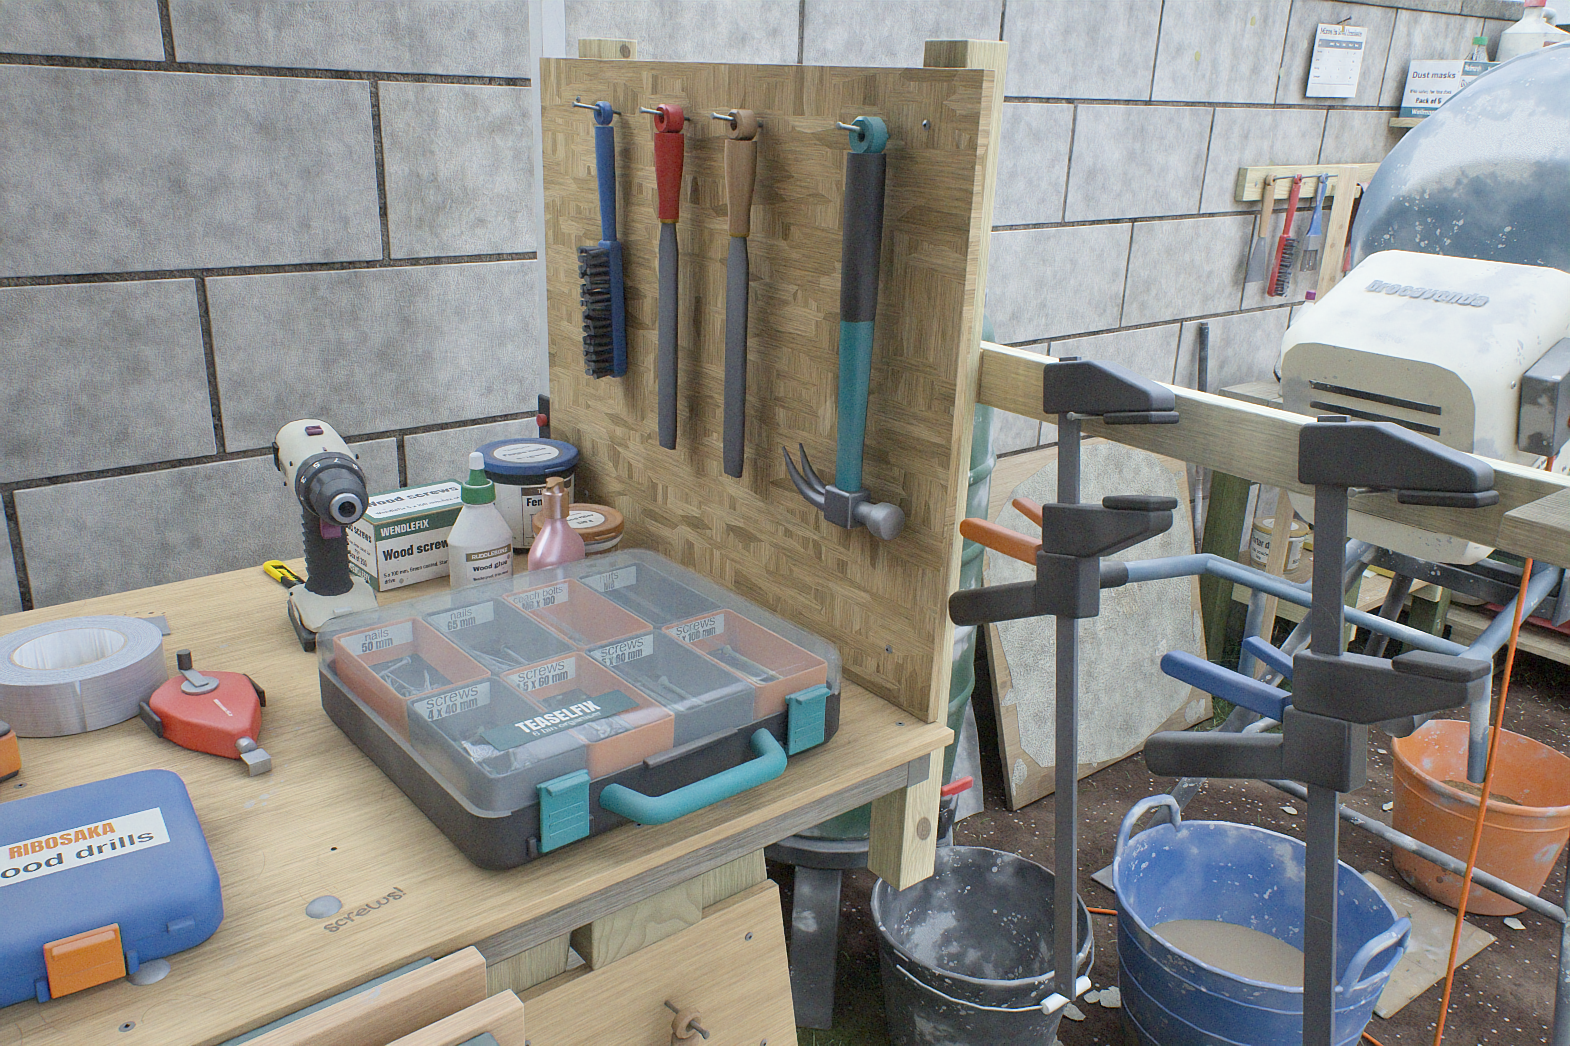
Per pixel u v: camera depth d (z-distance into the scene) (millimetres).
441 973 747
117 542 1503
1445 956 2151
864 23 1986
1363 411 1621
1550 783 2342
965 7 2110
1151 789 2627
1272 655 807
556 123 1344
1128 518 862
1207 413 864
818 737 983
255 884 819
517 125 1670
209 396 1523
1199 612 2899
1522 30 3194
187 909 745
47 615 1196
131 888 746
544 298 1503
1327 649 782
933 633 1029
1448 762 2450
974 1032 1718
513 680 926
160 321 1464
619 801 856
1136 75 2438
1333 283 2466
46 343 1399
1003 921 1966
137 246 1428
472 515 1192
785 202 1074
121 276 1429
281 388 1572
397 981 739
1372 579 2991
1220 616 3040
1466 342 1505
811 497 1066
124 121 1386
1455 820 2213
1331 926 799
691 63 1141
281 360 1562
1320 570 780
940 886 1964
